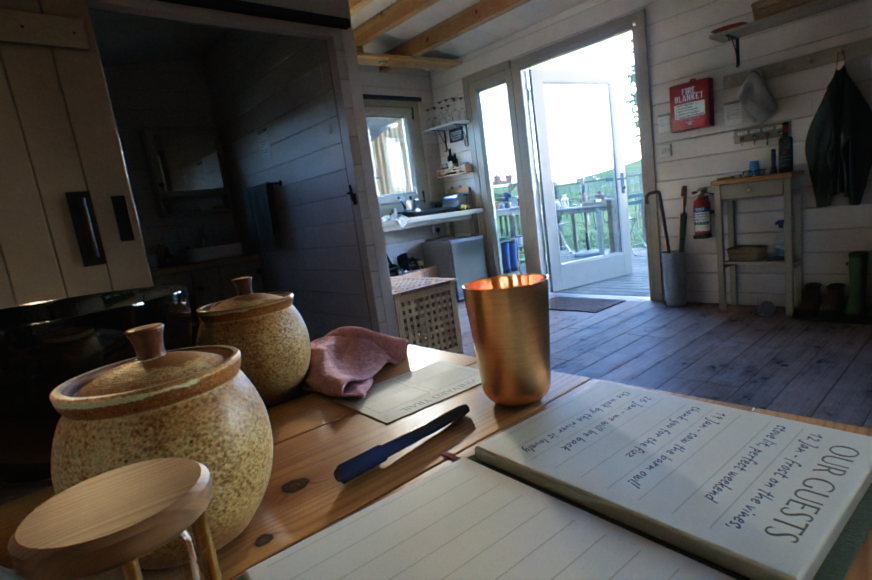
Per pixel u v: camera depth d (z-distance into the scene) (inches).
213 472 11.01
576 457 13.13
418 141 208.97
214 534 11.45
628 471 12.16
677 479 11.56
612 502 11.04
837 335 106.77
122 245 74.44
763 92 124.13
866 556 9.34
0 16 64.16
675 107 140.18
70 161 69.90
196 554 11.52
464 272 199.15
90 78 71.02
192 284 138.84
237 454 11.49
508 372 17.46
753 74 124.56
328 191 115.35
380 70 195.30
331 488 14.19
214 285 142.74
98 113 71.80
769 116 127.32
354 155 102.23
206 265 140.52
